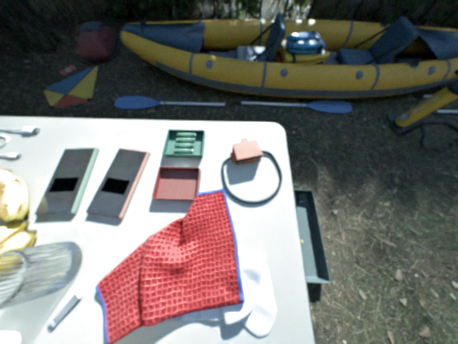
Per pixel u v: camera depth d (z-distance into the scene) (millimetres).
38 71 1474
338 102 1301
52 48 1590
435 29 1312
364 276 815
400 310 755
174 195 277
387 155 1117
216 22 1351
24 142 323
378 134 1193
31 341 199
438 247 873
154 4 1621
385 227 916
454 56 1160
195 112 1275
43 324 206
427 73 1135
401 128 1184
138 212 266
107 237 250
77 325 205
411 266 829
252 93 1265
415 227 911
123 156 299
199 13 1858
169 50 1148
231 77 1155
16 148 317
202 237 244
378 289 792
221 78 1170
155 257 210
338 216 940
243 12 1801
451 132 1207
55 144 322
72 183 275
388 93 1221
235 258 225
